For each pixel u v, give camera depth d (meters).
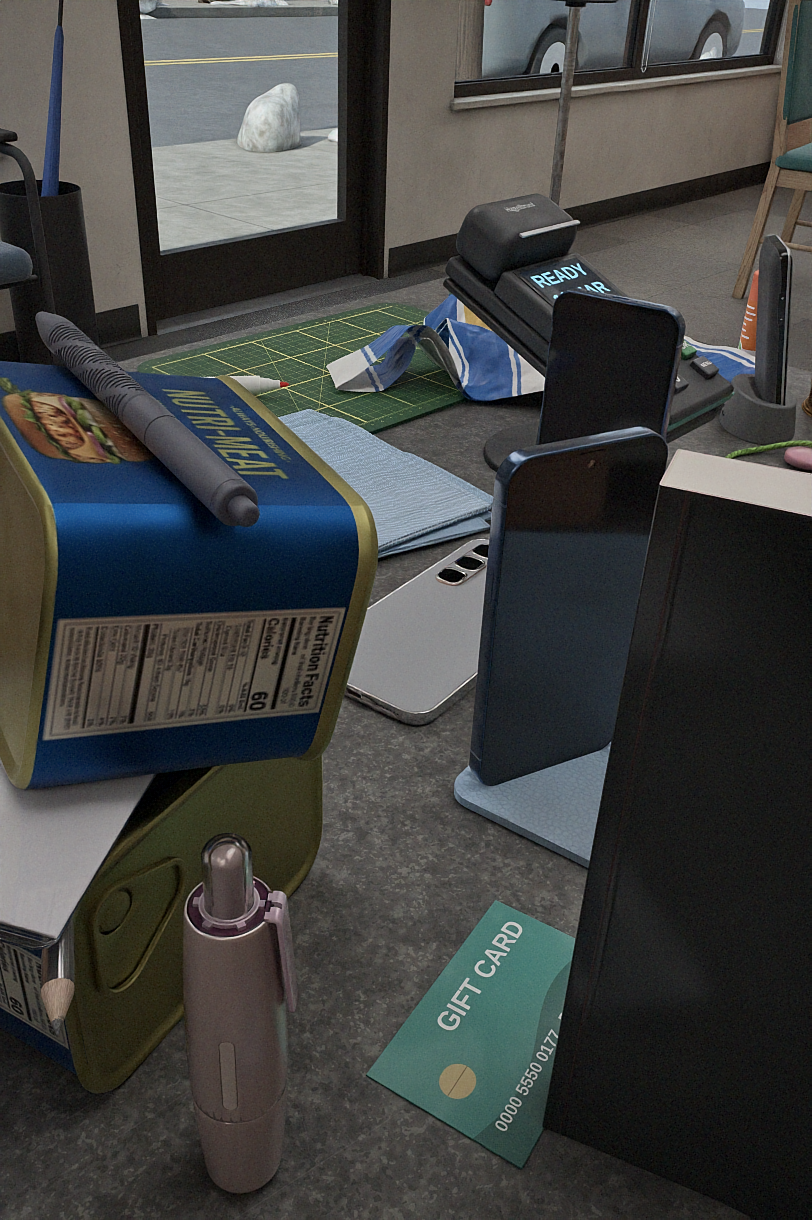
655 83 4.680
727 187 5.552
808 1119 0.278
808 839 0.238
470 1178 0.310
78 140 2.833
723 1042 0.278
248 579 0.273
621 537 0.410
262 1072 0.273
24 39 2.638
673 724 0.238
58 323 0.330
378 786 0.450
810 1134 0.280
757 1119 0.286
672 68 4.881
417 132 3.745
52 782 0.278
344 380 0.826
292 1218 0.298
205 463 0.262
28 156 2.750
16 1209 0.298
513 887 0.405
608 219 4.837
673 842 0.254
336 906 0.393
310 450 0.316
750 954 0.260
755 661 0.223
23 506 0.266
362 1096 0.330
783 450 0.777
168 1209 0.299
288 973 0.263
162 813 0.307
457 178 3.988
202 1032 0.264
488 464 0.732
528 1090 0.333
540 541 0.391
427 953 0.377
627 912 0.270
